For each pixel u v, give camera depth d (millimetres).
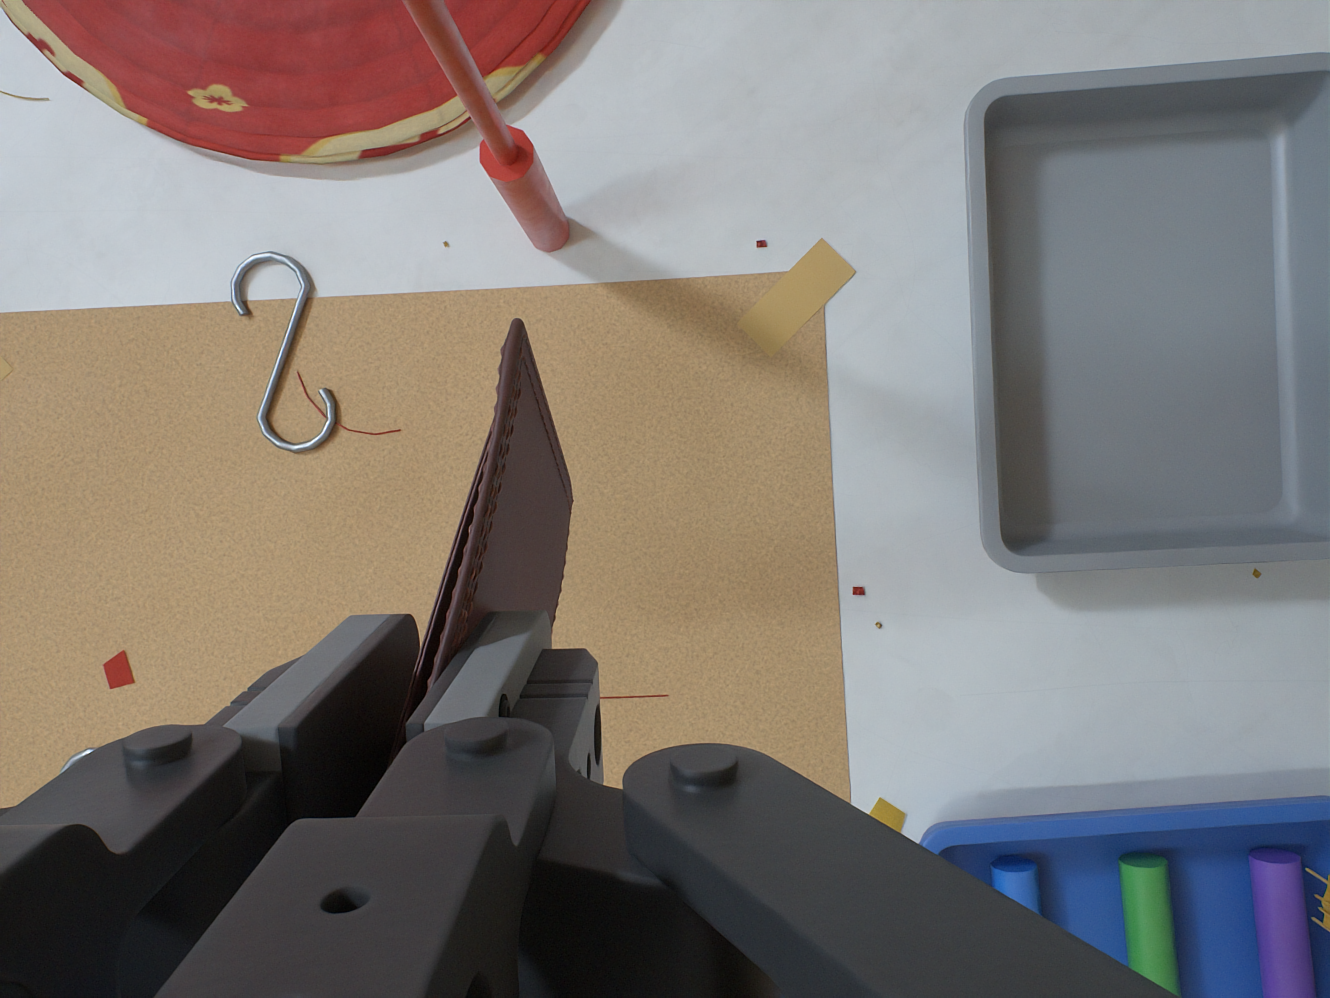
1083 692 407
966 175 375
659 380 406
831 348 405
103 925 70
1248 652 405
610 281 406
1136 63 401
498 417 120
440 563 410
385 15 391
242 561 411
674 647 409
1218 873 405
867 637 408
